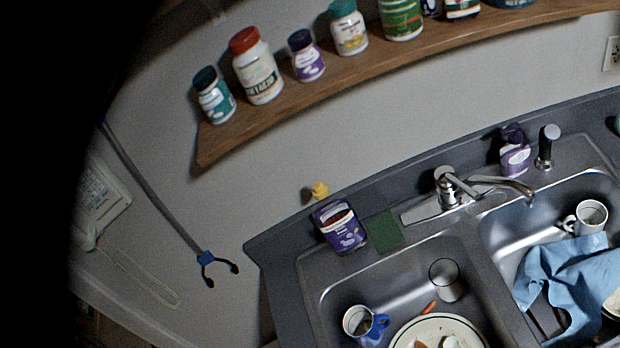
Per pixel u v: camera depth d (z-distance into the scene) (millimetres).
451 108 901
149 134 472
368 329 1070
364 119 793
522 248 1193
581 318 1114
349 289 973
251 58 439
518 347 898
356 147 844
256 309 1076
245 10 438
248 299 1020
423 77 785
